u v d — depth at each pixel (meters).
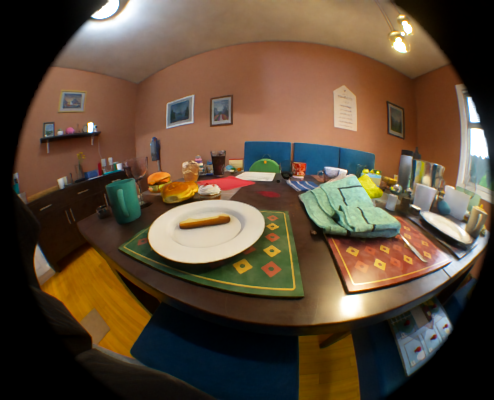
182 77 1.300
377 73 0.806
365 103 1.030
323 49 0.890
